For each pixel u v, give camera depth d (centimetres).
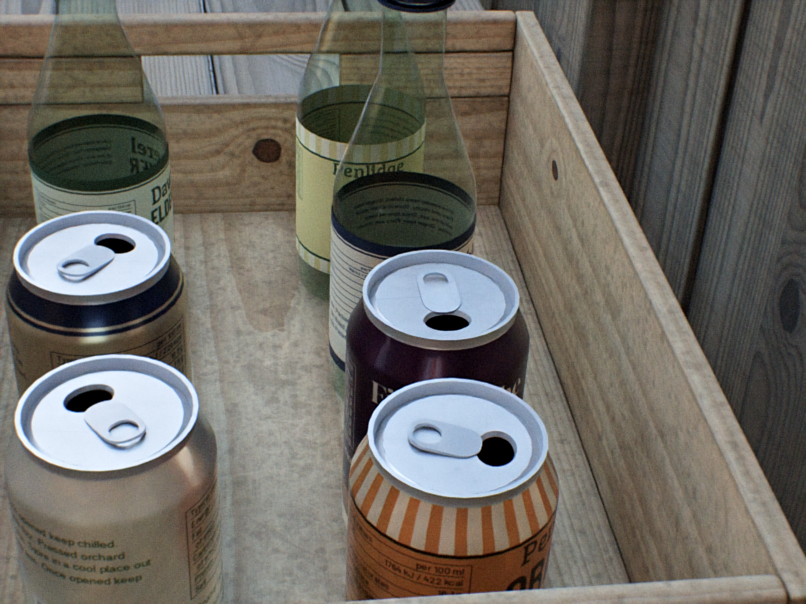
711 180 83.1
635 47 90.0
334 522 54.4
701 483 44.2
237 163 71.5
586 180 56.9
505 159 73.0
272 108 69.9
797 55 71.5
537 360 63.6
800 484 73.1
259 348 63.5
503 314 47.2
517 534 40.1
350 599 44.1
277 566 52.3
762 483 41.1
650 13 88.7
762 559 39.3
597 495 56.3
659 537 48.8
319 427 59.1
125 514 40.0
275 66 90.2
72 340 47.0
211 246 70.3
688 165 85.6
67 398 42.6
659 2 88.4
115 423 41.4
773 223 75.6
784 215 74.2
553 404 61.0
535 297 67.1
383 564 41.1
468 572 40.2
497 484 40.1
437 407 42.9
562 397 61.4
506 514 39.8
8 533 53.0
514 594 36.9
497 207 74.7
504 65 70.2
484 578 40.5
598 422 56.4
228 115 69.9
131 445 40.8
